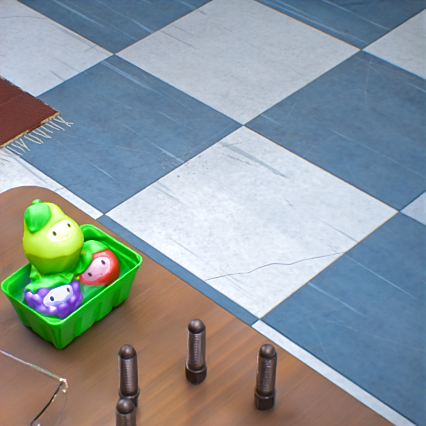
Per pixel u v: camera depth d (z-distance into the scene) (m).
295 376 0.974
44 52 1.981
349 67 1.901
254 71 1.906
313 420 0.938
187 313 1.037
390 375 1.395
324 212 1.628
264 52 1.948
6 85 1.902
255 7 2.060
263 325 1.468
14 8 2.099
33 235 0.987
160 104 1.848
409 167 1.695
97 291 1.014
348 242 1.578
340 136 1.760
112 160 1.743
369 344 1.435
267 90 1.863
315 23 2.010
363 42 1.956
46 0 2.115
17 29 2.043
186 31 2.011
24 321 1.028
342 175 1.689
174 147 1.760
